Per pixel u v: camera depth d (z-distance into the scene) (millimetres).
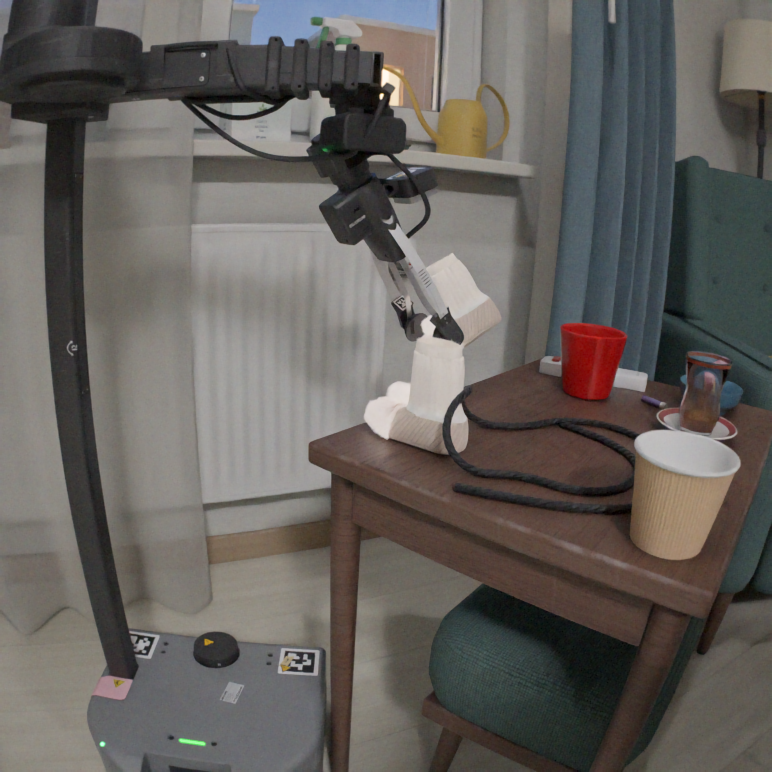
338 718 731
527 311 1553
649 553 432
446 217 1384
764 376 895
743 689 931
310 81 528
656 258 1218
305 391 1250
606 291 1169
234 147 1054
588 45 1013
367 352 1284
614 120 1080
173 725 696
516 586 514
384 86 546
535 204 1476
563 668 604
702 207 1261
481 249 1446
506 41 1319
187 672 805
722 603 1027
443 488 541
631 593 418
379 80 531
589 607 467
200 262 1094
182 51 510
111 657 755
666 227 1182
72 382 640
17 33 418
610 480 563
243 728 712
